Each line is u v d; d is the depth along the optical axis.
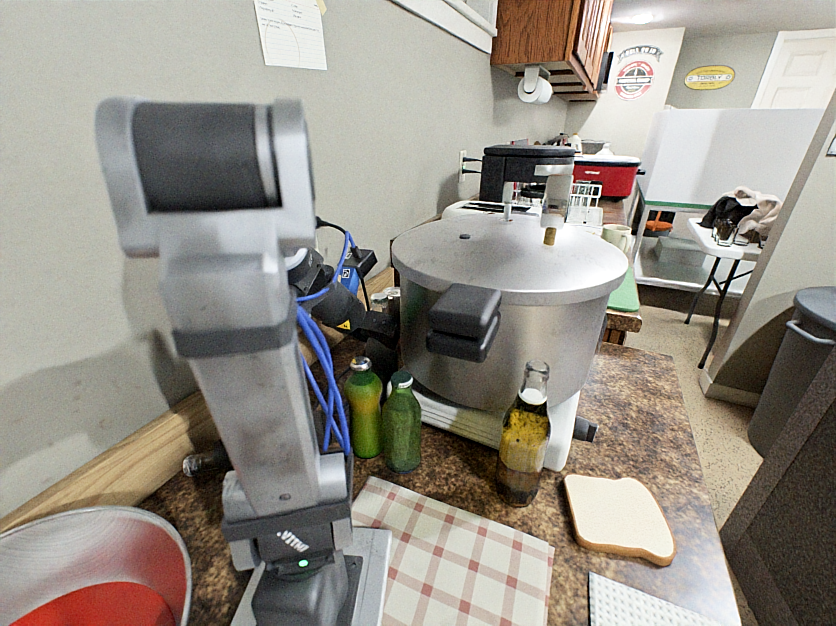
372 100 0.826
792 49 3.831
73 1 0.356
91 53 0.376
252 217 0.185
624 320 0.848
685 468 0.537
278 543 0.291
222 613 0.377
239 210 0.190
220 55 0.496
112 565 0.367
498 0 1.397
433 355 0.506
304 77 0.635
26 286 0.367
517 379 0.473
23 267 0.362
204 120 0.177
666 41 3.708
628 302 0.885
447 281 0.430
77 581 0.362
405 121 0.977
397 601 0.385
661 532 0.440
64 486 0.405
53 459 0.416
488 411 0.541
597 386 0.703
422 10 0.918
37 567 0.348
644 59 3.834
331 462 0.298
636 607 0.380
